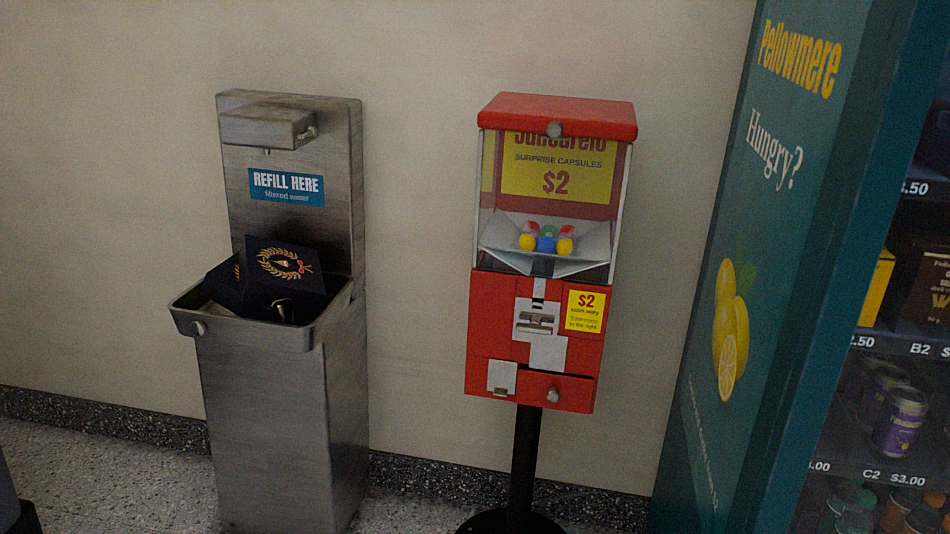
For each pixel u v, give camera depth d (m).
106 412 2.348
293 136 1.539
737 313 1.256
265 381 1.734
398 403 2.100
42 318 2.249
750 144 1.316
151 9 1.729
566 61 1.583
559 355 1.494
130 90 1.836
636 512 2.071
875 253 0.800
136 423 2.341
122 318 2.179
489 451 2.107
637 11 1.508
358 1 1.619
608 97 1.598
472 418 2.067
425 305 1.934
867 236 0.794
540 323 1.456
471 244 1.826
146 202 1.976
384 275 1.919
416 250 1.866
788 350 0.947
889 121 0.739
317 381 1.700
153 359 2.226
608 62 1.565
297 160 1.710
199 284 1.722
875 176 0.765
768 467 0.970
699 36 1.505
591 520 2.119
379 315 1.979
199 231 1.981
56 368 2.333
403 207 1.820
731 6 1.467
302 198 1.752
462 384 2.022
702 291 1.614
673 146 1.615
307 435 1.782
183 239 2.004
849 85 0.840
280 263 1.654
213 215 1.949
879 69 0.758
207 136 1.848
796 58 1.078
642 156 1.639
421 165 1.760
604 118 1.311
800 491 0.959
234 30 1.709
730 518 1.133
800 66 1.051
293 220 1.784
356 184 1.744
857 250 0.803
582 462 2.054
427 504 2.176
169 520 2.055
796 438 0.924
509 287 1.451
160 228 2.004
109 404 2.341
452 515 2.137
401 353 2.019
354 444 2.010
